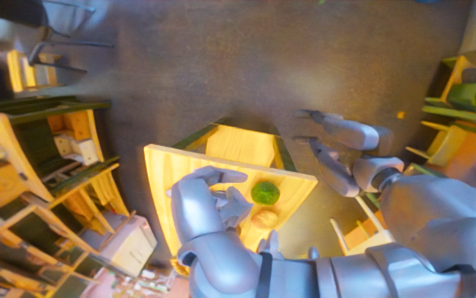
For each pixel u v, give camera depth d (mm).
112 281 3790
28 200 632
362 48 685
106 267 1665
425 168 804
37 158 797
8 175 480
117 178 1534
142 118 1094
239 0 596
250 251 102
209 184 185
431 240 64
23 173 517
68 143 1038
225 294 64
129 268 1500
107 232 1464
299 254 2210
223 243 98
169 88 951
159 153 324
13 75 498
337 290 62
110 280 3795
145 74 896
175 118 1077
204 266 79
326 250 2093
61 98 869
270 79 877
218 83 917
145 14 642
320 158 690
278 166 487
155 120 1097
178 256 95
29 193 677
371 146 361
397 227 227
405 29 543
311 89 885
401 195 234
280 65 821
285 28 684
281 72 846
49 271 777
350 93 863
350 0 513
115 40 741
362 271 62
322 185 1308
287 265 89
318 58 768
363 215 1525
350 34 648
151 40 756
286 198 366
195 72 882
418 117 863
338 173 520
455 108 629
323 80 842
